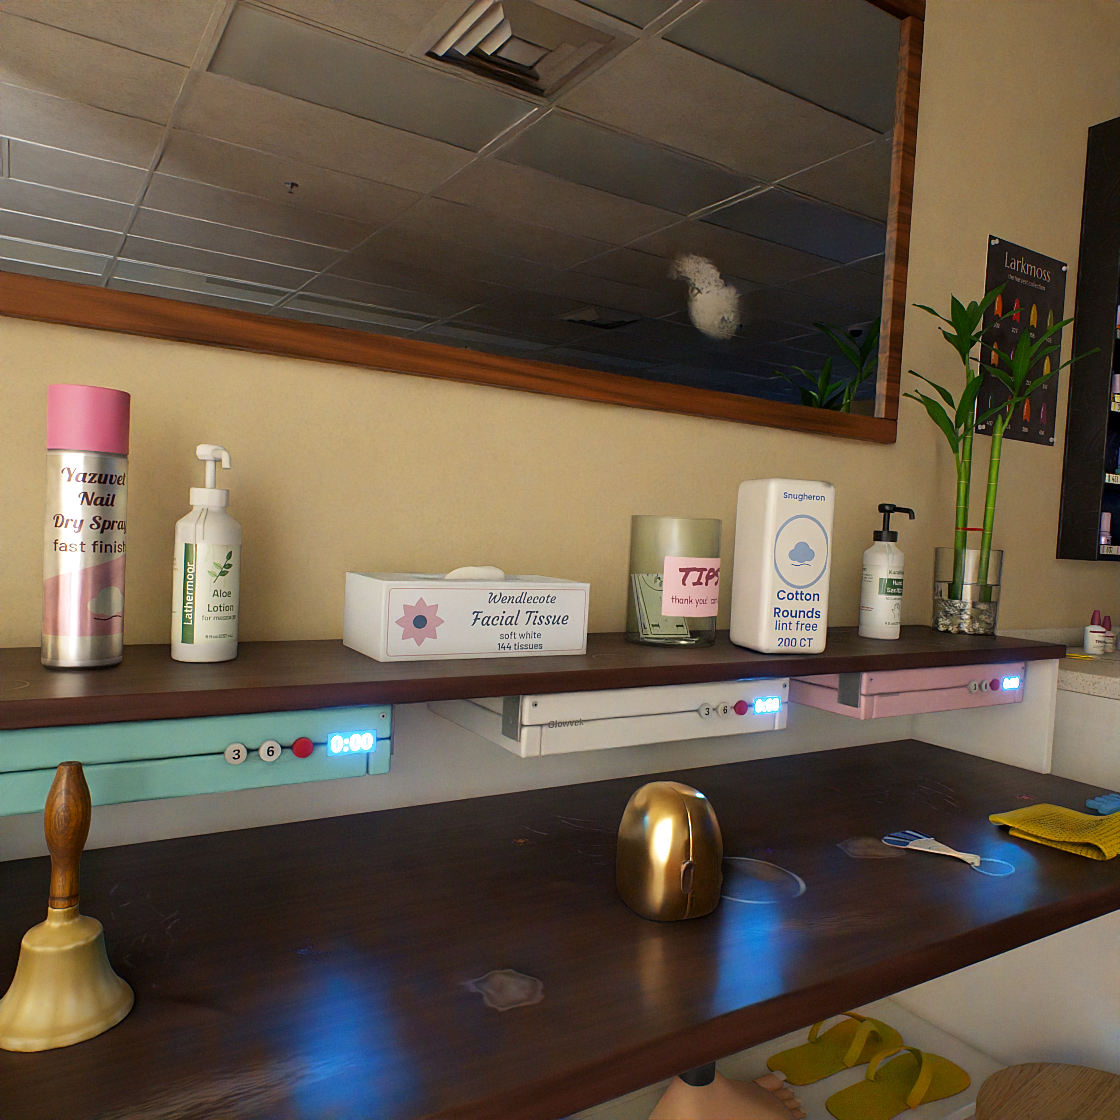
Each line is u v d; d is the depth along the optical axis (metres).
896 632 1.207
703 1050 0.575
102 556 0.691
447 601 0.832
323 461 0.917
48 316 0.760
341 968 0.623
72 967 0.532
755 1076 1.241
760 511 0.992
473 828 0.922
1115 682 1.302
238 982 0.598
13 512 0.774
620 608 1.134
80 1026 0.525
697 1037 0.571
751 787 1.126
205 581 0.744
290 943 0.656
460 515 1.005
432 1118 0.474
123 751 0.618
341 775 0.704
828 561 0.997
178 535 0.747
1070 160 1.617
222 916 0.694
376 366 0.920
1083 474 1.636
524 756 0.796
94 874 0.760
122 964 0.614
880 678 1.055
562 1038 0.552
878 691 1.055
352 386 0.928
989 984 1.324
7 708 0.572
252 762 0.666
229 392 0.863
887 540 1.207
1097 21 1.635
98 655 0.694
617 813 0.995
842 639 1.181
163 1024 0.545
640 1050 0.548
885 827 0.995
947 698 1.129
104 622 0.696
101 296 0.780
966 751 1.371
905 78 1.333
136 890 0.732
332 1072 0.507
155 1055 0.514
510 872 0.811
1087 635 1.604
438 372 0.956
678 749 1.187
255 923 0.685
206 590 0.744
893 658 1.053
